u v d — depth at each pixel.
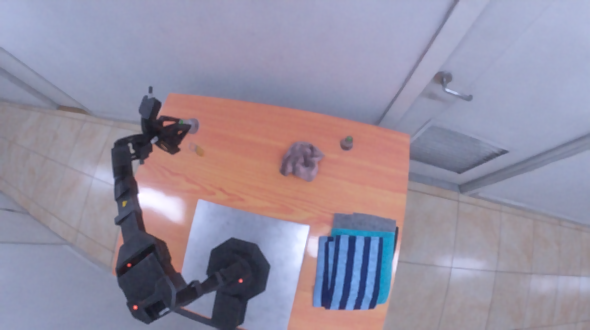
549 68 0.404
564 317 1.154
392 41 0.529
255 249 0.678
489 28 0.405
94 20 0.564
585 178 0.712
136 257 0.276
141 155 0.442
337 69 0.707
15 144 1.716
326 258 0.668
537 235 1.413
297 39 0.614
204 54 0.749
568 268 1.293
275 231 0.702
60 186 1.561
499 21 0.373
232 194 0.751
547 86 0.460
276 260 0.677
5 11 0.434
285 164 0.755
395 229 0.685
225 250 0.676
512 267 1.352
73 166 1.617
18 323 0.414
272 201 0.744
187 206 0.739
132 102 1.296
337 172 0.770
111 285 1.140
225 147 0.796
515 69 0.476
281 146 0.796
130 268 0.283
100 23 0.582
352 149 0.792
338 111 0.962
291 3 0.489
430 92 0.739
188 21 0.587
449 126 0.890
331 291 0.624
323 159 0.783
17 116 1.847
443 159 1.234
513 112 0.642
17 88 1.347
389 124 0.924
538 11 0.293
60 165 1.623
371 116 0.930
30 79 1.218
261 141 0.802
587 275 1.244
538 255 1.361
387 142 0.800
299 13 0.517
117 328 0.756
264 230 0.703
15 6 0.423
